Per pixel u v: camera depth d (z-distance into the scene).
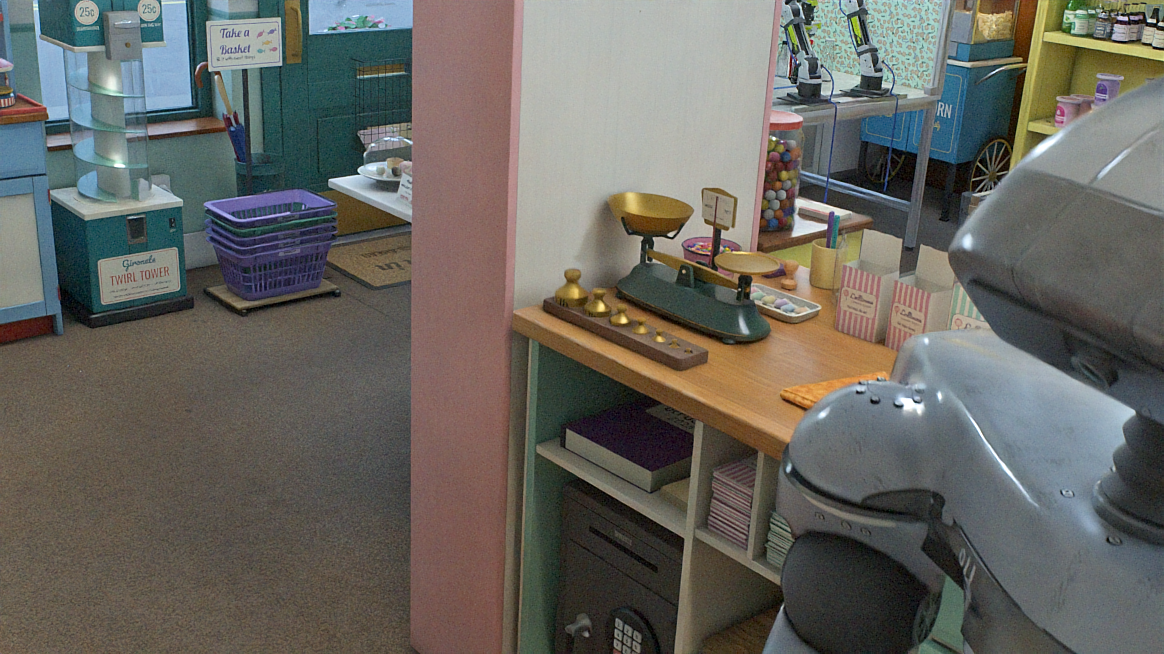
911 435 0.869
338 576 3.190
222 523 3.399
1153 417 0.641
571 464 2.398
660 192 2.572
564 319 2.339
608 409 2.526
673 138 2.549
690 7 2.469
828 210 3.082
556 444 2.473
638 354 2.202
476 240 2.414
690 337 2.290
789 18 5.362
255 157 5.266
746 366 2.177
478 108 2.326
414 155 2.514
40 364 4.301
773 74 2.684
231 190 5.301
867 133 6.782
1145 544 0.690
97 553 3.230
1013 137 6.759
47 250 4.404
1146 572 0.665
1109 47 5.893
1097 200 0.650
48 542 3.266
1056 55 6.263
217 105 5.292
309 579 3.171
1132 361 0.608
